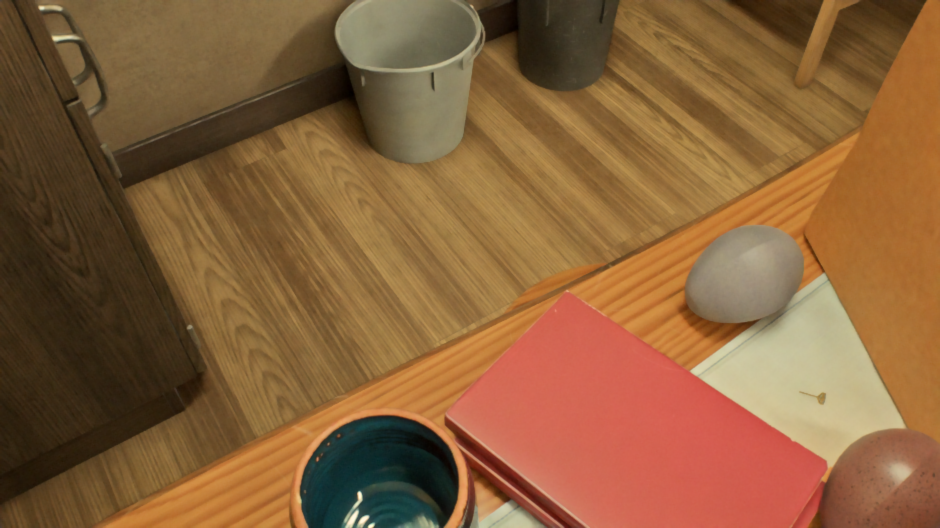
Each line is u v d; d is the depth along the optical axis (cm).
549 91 182.3
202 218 158.6
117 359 114.0
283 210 159.7
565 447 43.6
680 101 179.9
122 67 147.6
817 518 44.2
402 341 139.8
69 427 117.6
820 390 49.4
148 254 104.9
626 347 47.7
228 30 154.9
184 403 132.4
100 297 104.8
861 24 198.6
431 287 147.3
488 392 45.8
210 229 156.7
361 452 42.3
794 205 59.7
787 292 49.6
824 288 54.4
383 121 158.8
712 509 41.3
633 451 43.5
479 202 160.6
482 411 45.0
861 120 175.6
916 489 39.4
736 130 173.6
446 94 154.2
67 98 84.5
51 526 119.1
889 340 48.6
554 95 181.4
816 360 50.7
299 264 150.9
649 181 164.0
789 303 53.6
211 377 135.5
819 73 186.1
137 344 114.3
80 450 123.5
